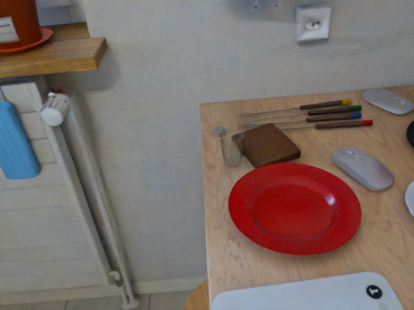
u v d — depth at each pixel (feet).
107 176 3.427
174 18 2.633
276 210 1.926
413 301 1.488
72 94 2.776
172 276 4.307
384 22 2.705
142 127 3.139
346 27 2.715
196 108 3.054
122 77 2.874
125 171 3.402
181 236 3.926
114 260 4.108
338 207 1.872
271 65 2.863
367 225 1.821
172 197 3.605
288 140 2.327
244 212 1.881
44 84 2.745
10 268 3.743
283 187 2.063
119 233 3.865
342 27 2.714
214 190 2.111
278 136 2.371
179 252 4.071
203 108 2.885
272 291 1.505
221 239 1.819
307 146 2.383
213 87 2.951
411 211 1.789
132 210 3.685
